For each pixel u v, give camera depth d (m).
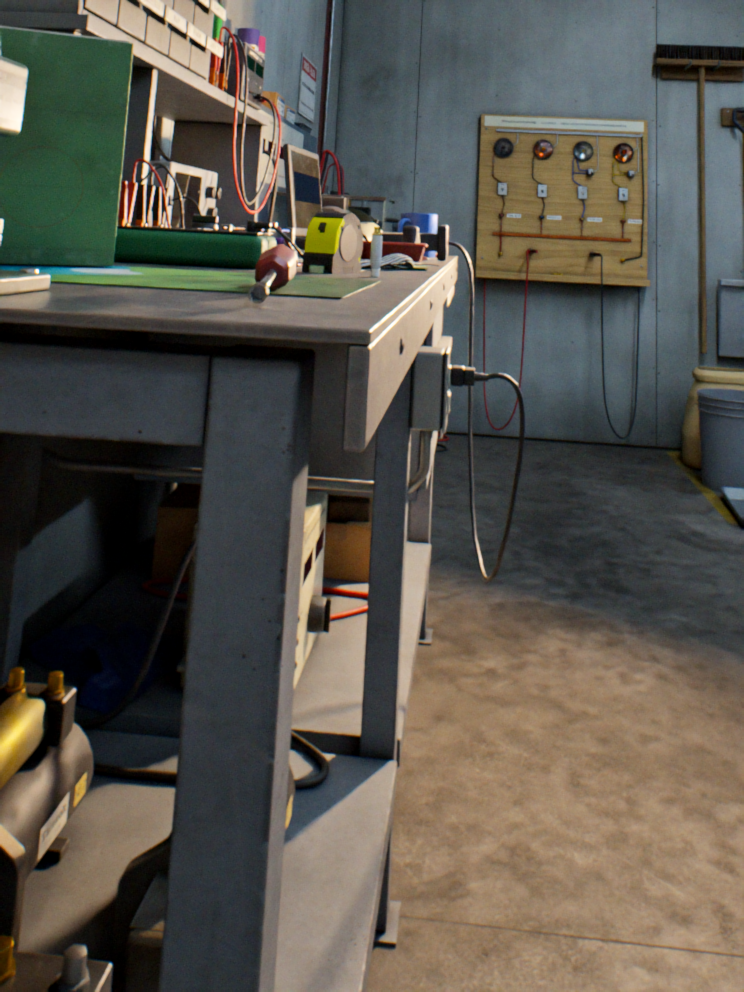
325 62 4.450
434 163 4.780
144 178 1.382
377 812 1.189
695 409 4.119
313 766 1.283
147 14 1.413
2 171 0.884
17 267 0.853
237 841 0.461
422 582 1.985
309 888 1.045
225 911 0.455
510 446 4.336
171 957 0.454
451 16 4.917
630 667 2.125
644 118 4.735
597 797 1.619
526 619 2.364
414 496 1.791
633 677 2.076
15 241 0.880
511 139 4.740
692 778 1.692
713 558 2.906
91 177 0.919
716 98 4.723
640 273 4.566
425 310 0.983
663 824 1.553
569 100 4.783
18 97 0.618
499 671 2.072
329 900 1.028
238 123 2.127
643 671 2.108
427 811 1.555
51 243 0.894
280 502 0.488
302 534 0.524
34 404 0.513
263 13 3.178
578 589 2.588
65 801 1.055
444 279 1.524
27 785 1.019
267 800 0.463
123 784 1.220
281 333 0.480
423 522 2.251
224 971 0.451
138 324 0.487
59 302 0.540
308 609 1.560
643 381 4.502
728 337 4.447
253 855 0.459
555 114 4.776
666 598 2.554
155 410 0.507
